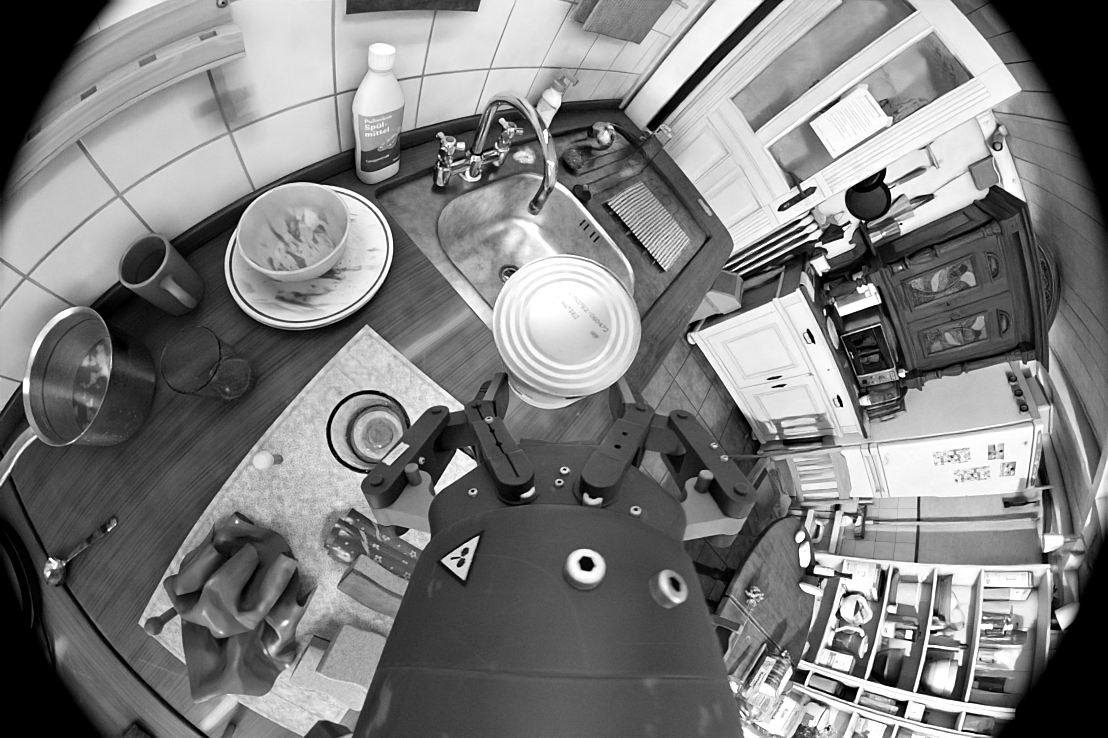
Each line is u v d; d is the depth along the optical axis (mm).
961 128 580
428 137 484
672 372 1998
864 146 779
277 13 143
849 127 801
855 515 1789
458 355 439
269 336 323
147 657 138
